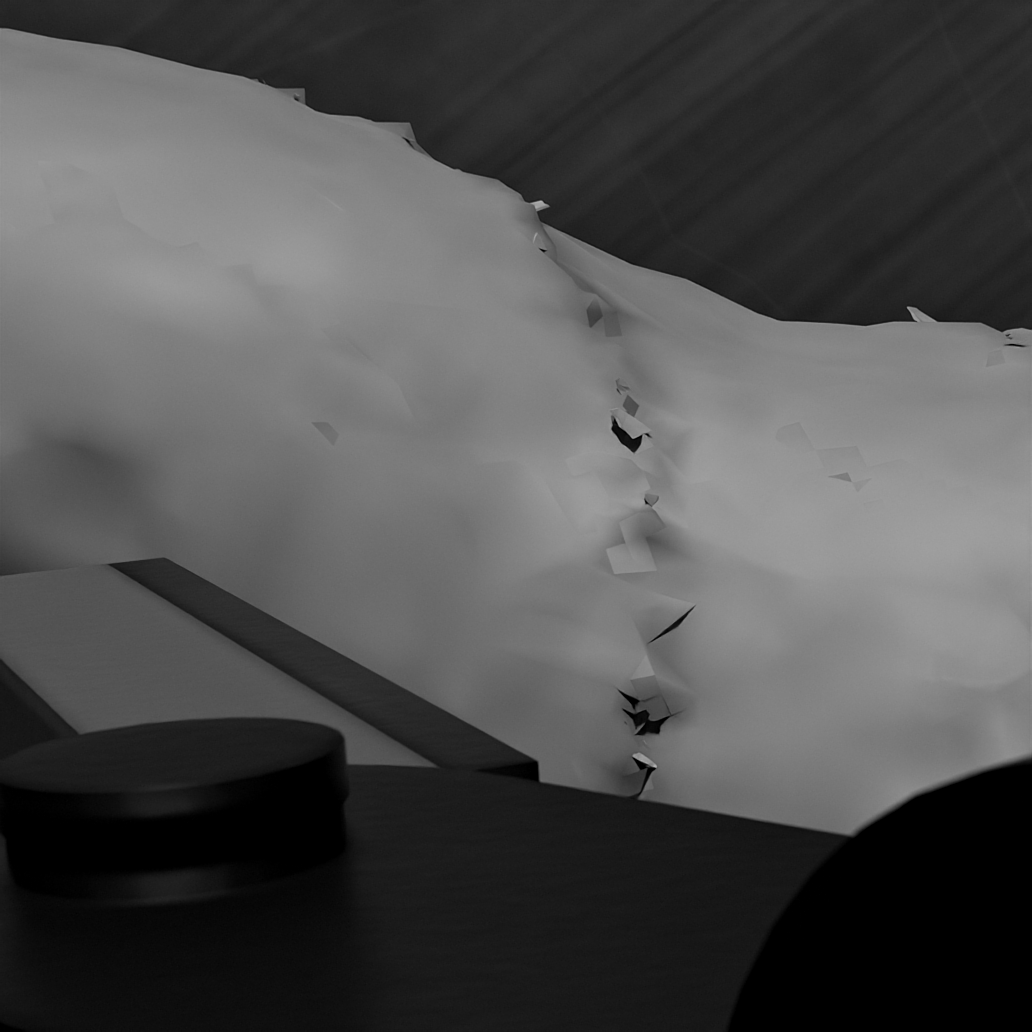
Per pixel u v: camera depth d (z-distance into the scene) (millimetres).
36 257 87
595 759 87
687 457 90
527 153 112
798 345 96
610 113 113
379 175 92
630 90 113
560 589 88
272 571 86
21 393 86
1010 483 90
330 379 87
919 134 114
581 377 91
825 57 114
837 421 92
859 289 114
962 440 91
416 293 89
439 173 94
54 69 93
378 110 112
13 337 86
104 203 88
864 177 114
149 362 86
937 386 94
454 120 112
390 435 87
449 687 87
